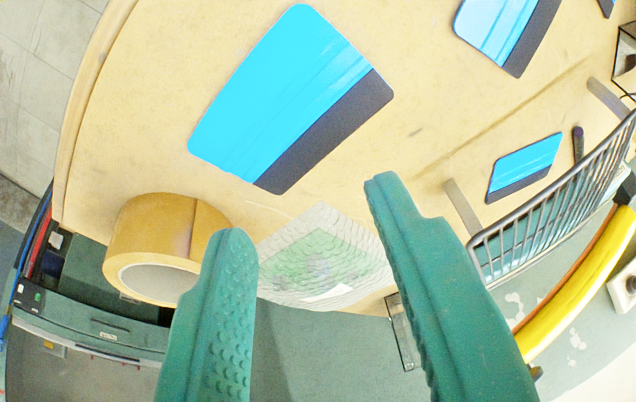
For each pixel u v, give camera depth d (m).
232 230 0.081
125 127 0.113
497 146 0.172
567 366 0.252
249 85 0.110
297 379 0.668
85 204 0.147
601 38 0.080
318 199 0.188
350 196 0.192
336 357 0.628
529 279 0.398
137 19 0.074
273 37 0.094
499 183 0.208
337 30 0.096
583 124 0.160
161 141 0.126
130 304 0.919
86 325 0.614
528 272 0.406
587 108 0.143
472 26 0.094
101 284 0.845
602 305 0.246
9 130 0.636
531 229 0.265
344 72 0.112
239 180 0.161
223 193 0.167
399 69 0.117
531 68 0.115
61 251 1.033
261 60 0.102
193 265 0.142
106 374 0.887
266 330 0.841
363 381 0.546
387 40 0.104
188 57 0.095
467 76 0.122
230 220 0.191
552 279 0.359
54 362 0.661
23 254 0.483
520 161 0.187
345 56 0.106
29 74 0.522
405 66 0.116
